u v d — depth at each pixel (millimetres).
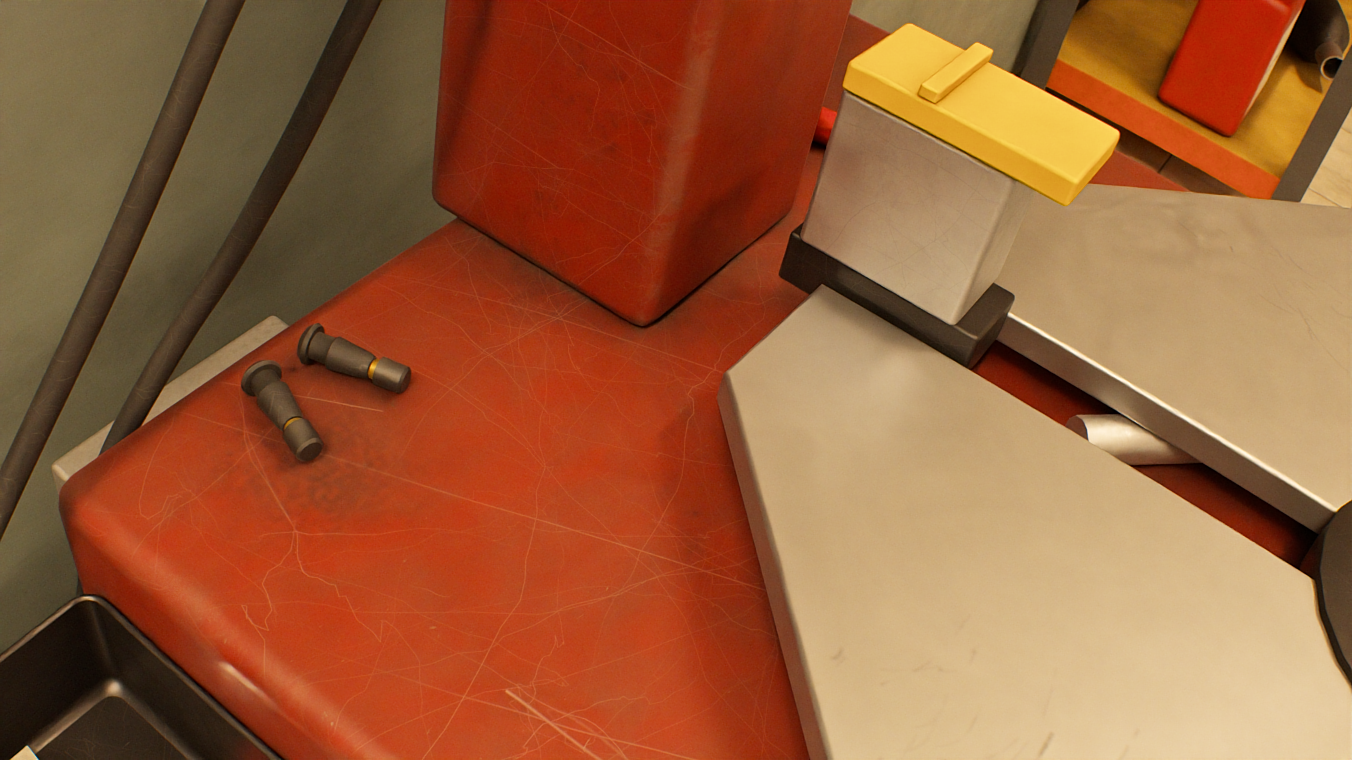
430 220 767
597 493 458
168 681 428
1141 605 413
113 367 589
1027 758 364
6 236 487
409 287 514
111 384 594
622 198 481
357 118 653
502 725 386
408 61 662
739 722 402
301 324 490
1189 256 565
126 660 449
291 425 436
